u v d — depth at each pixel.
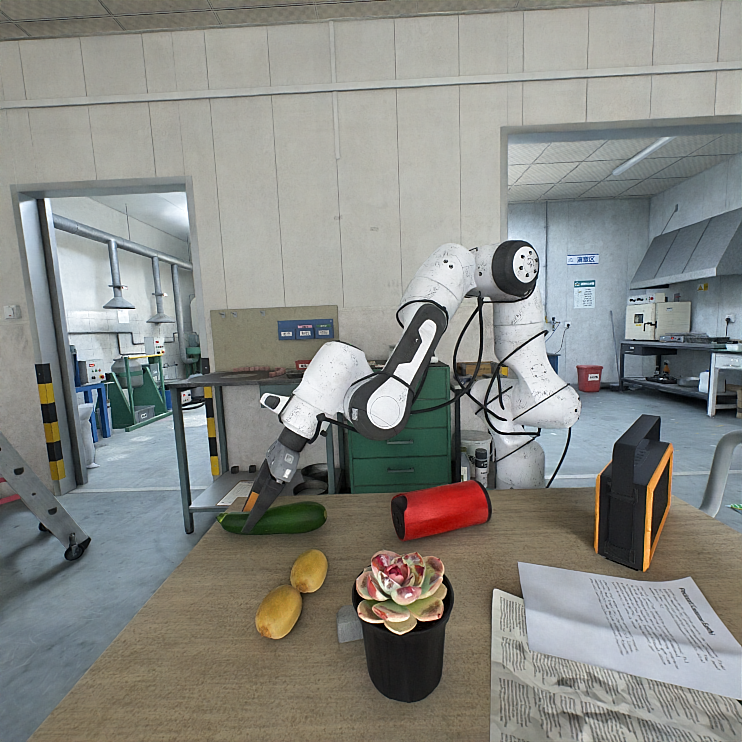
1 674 1.139
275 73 2.127
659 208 5.130
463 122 2.139
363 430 0.541
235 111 2.155
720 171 4.203
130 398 4.175
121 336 4.968
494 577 0.474
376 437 0.548
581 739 0.285
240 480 2.217
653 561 0.493
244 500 0.723
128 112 2.167
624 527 0.475
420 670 0.313
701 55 2.075
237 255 2.251
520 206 5.342
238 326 2.288
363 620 0.314
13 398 2.383
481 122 2.137
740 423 3.504
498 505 0.663
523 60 2.095
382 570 0.356
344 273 2.252
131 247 4.733
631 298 5.039
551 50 2.086
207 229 2.236
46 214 2.380
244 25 2.090
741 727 0.289
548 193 4.985
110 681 0.350
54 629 1.310
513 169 4.174
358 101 2.136
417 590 0.318
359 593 0.344
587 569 0.482
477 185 2.178
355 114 2.145
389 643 0.308
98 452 3.378
